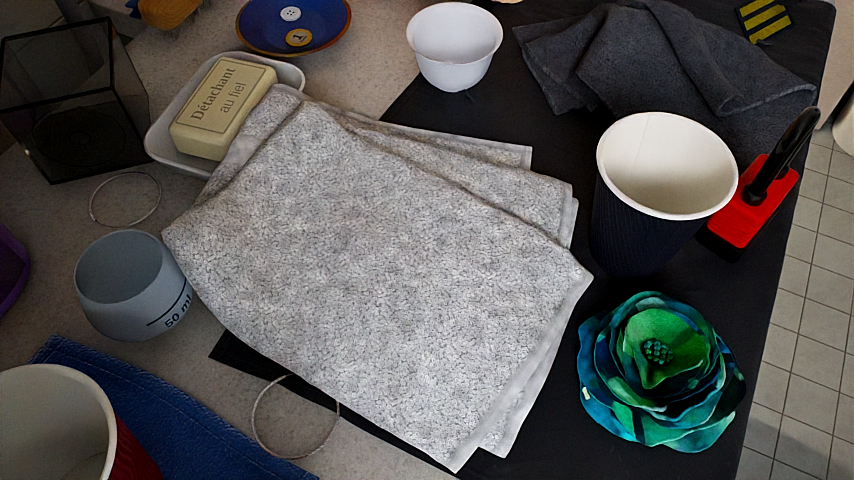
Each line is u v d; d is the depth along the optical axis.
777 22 0.572
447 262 0.397
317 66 0.545
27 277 0.422
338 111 0.494
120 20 0.597
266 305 0.380
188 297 0.386
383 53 0.554
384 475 0.357
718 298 0.418
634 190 0.433
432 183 0.431
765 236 0.444
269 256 0.396
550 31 0.563
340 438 0.369
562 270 0.402
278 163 0.428
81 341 0.403
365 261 0.397
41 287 0.424
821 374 1.338
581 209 0.459
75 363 0.391
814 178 1.635
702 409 0.362
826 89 1.625
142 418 0.373
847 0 1.448
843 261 1.494
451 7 0.516
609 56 0.498
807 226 1.551
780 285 1.459
